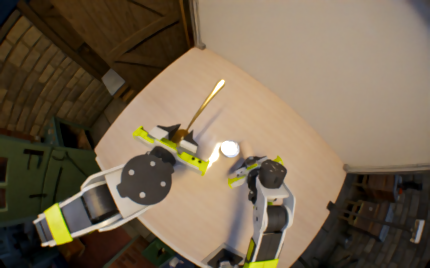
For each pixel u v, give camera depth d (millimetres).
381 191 660
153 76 1146
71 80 817
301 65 396
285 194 197
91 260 740
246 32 451
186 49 1187
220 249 419
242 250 423
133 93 1378
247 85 664
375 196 794
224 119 605
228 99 636
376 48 124
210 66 694
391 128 182
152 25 682
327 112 448
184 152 239
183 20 872
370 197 906
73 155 610
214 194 509
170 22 766
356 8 102
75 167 635
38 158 285
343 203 1203
